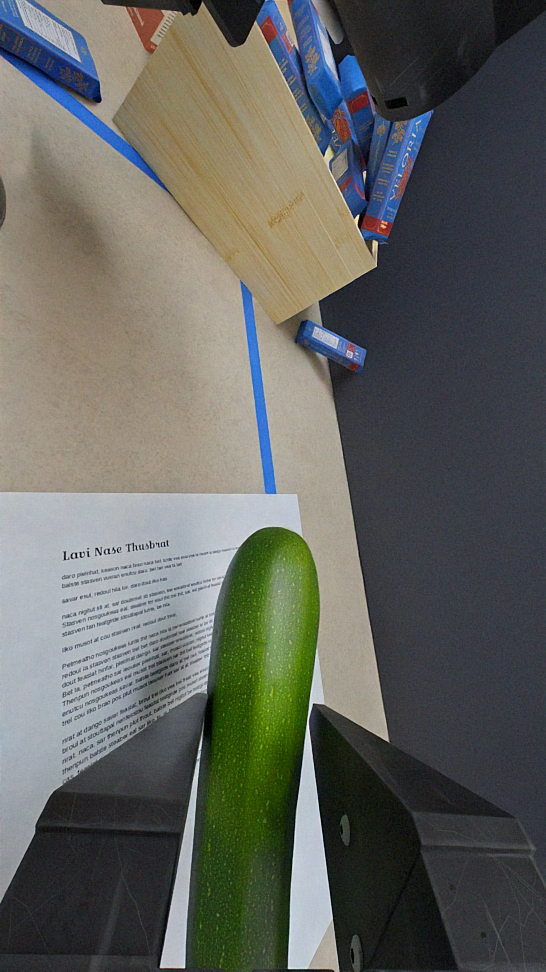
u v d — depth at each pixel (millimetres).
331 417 554
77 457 233
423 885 65
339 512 508
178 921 221
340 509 512
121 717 220
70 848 59
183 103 303
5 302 218
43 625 198
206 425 333
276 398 440
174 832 62
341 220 359
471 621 431
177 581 272
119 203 307
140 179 333
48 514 212
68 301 251
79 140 288
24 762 179
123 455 259
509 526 414
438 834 69
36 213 246
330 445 530
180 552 280
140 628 241
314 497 461
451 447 460
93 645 216
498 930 59
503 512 419
